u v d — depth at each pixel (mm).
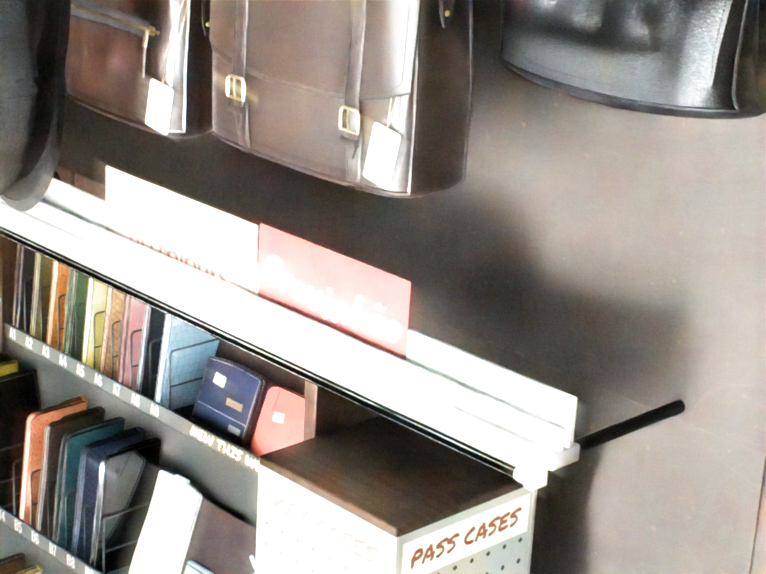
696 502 1854
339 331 1917
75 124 2561
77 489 2345
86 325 2448
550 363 1965
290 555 1871
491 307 2015
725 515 1829
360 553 1783
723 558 1842
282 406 2223
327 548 1821
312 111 1779
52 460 2392
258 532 1903
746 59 1584
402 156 1711
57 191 2276
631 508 1922
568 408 1694
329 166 1781
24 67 1072
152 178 2448
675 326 1825
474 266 2022
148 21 2000
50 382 2533
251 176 2287
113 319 2402
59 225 2263
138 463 2322
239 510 2257
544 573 2041
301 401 2203
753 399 1771
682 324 1818
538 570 2047
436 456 1894
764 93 1615
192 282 2076
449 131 1734
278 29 1785
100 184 2555
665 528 1892
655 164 1803
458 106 1731
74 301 2459
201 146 2352
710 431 1819
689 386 1827
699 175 1765
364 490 1807
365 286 1871
